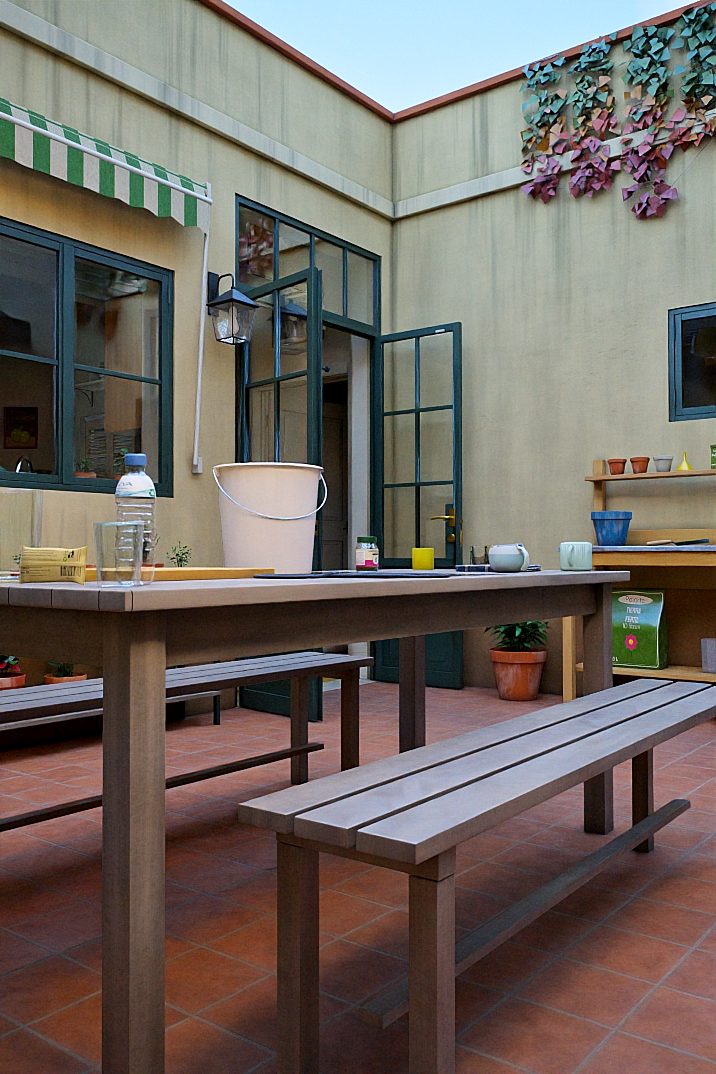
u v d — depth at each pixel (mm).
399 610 1836
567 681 4650
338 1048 1466
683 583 4745
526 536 5306
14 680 3487
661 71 4801
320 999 1628
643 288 4897
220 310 4706
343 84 5475
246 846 2486
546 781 1390
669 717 1936
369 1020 1267
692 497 4723
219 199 4710
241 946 1850
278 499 2153
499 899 2100
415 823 1173
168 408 4438
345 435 7544
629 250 4948
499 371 5431
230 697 4727
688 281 4750
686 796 2993
